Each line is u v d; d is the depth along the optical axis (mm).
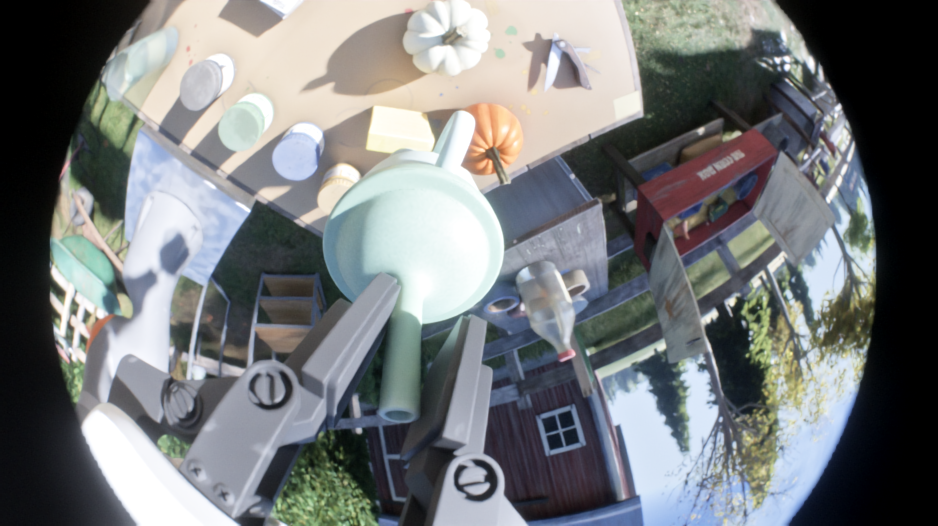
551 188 606
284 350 1721
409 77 305
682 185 945
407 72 297
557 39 266
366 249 94
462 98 352
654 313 5693
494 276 124
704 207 1188
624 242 2036
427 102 347
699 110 1033
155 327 234
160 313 259
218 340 2358
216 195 368
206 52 133
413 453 52
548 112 392
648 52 760
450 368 56
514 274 689
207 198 362
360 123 349
